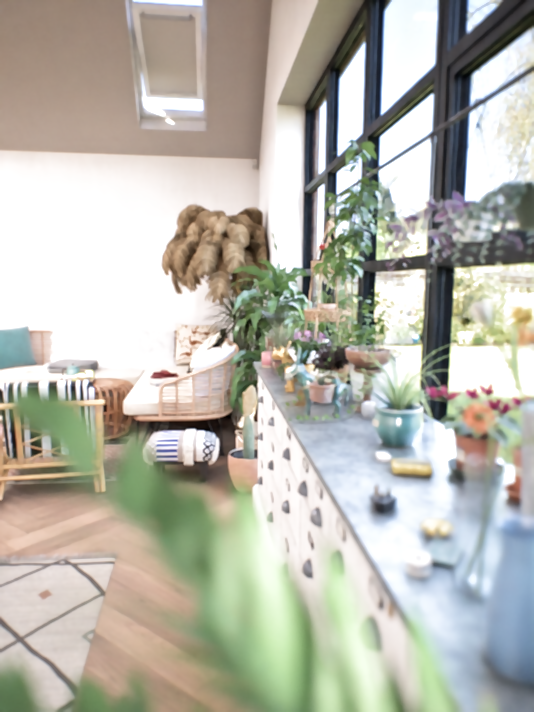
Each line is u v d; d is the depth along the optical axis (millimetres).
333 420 1883
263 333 4291
